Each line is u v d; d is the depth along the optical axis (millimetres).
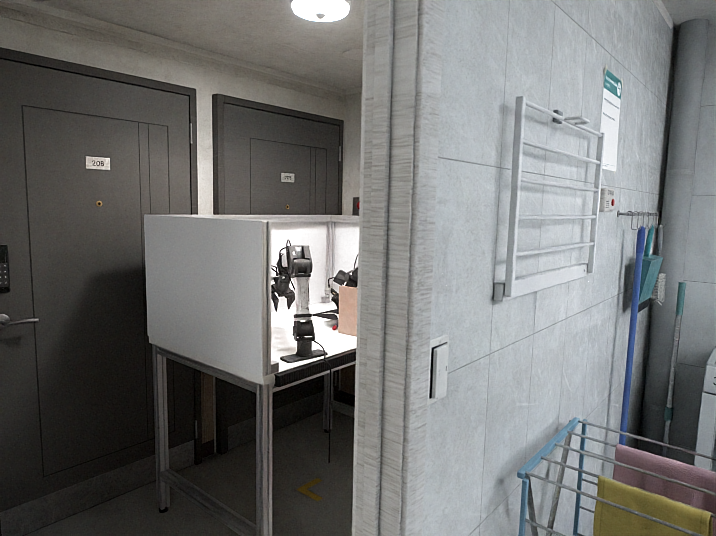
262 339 1816
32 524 2269
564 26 1239
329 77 3286
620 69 1651
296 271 2071
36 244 2176
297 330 2045
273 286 2423
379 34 806
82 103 2261
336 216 3166
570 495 1687
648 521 1078
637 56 1802
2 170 2056
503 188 1063
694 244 2325
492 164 1014
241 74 2935
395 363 852
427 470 933
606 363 1886
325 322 2708
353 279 2501
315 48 2684
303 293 2074
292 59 2897
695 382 2364
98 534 2282
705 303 2314
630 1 1666
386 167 823
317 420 3552
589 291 1623
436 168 831
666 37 2141
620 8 1587
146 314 2589
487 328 1070
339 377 3883
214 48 2721
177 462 2810
